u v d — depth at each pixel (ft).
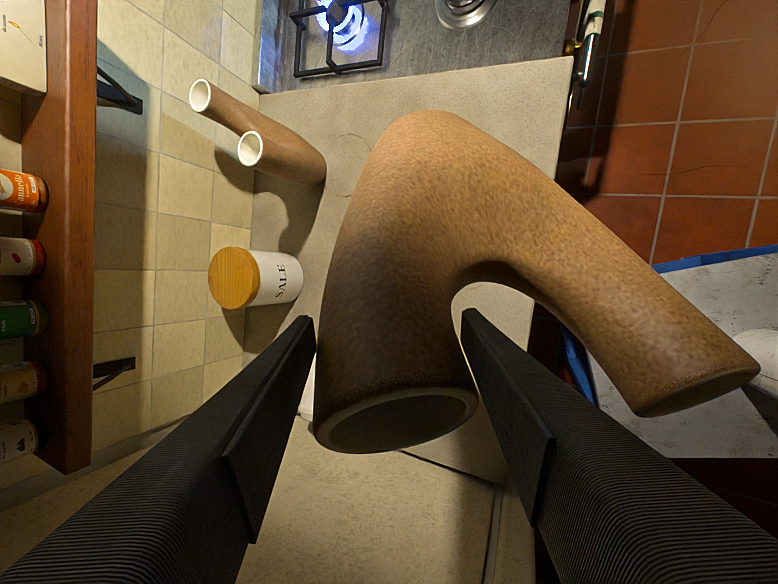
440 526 1.511
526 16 1.721
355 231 0.394
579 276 0.511
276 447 0.211
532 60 1.721
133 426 1.827
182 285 1.970
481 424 1.796
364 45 2.098
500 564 1.354
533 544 1.485
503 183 0.534
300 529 1.407
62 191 1.171
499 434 0.226
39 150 1.220
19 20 1.094
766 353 1.368
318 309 2.185
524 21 1.726
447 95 1.769
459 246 0.462
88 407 1.322
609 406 1.839
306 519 1.463
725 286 1.614
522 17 1.728
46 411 1.311
